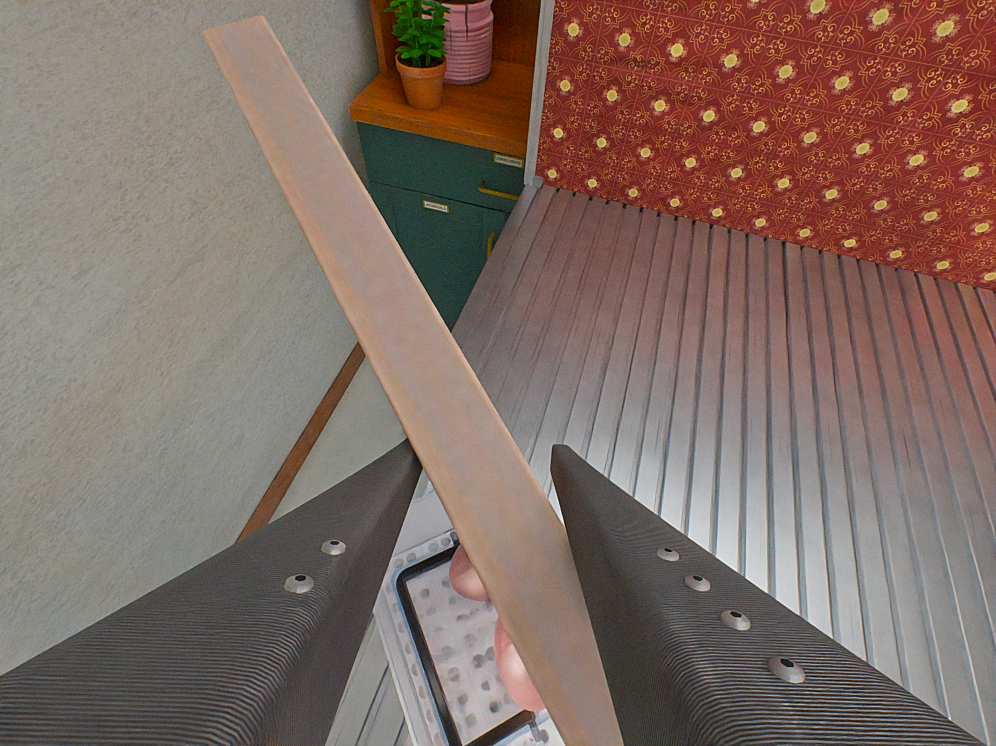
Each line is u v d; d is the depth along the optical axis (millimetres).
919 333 902
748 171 945
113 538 911
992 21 689
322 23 1107
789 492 696
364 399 1705
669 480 694
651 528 65
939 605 619
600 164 1021
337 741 498
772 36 773
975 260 952
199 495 1116
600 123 956
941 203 890
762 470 713
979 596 636
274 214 1116
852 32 741
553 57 888
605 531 64
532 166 1049
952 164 838
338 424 1641
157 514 1004
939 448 757
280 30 988
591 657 80
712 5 765
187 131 840
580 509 76
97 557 887
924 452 751
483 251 1421
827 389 810
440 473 91
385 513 69
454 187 1274
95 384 795
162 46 758
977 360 872
